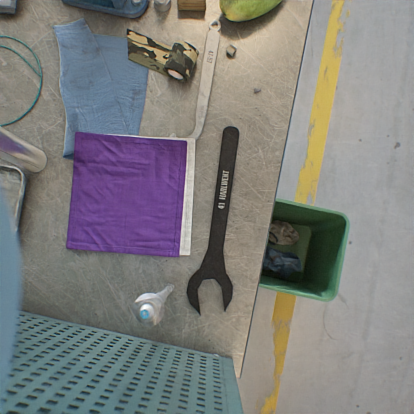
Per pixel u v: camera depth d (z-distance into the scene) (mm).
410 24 1742
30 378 470
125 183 779
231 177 775
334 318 1647
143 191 778
